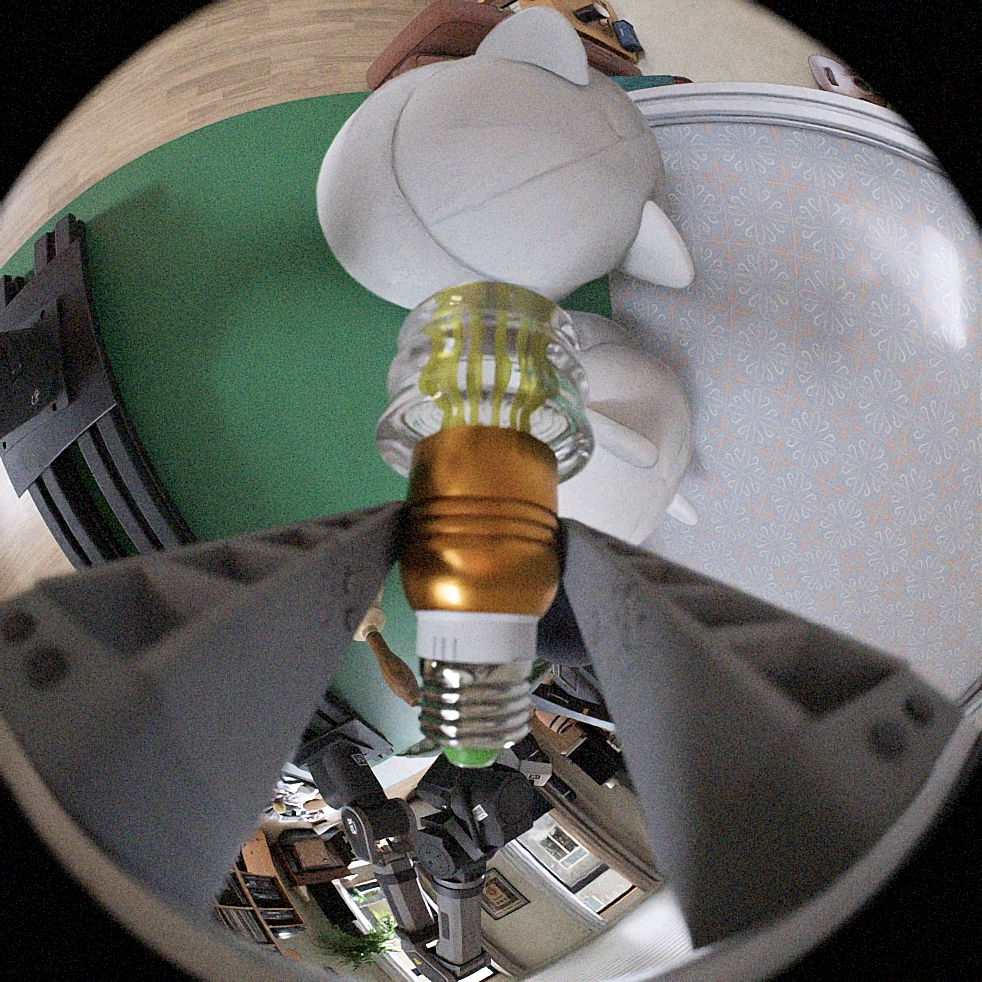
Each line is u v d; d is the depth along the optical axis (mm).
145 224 119
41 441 101
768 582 412
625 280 399
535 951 1520
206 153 116
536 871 2608
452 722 66
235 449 254
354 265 217
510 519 75
